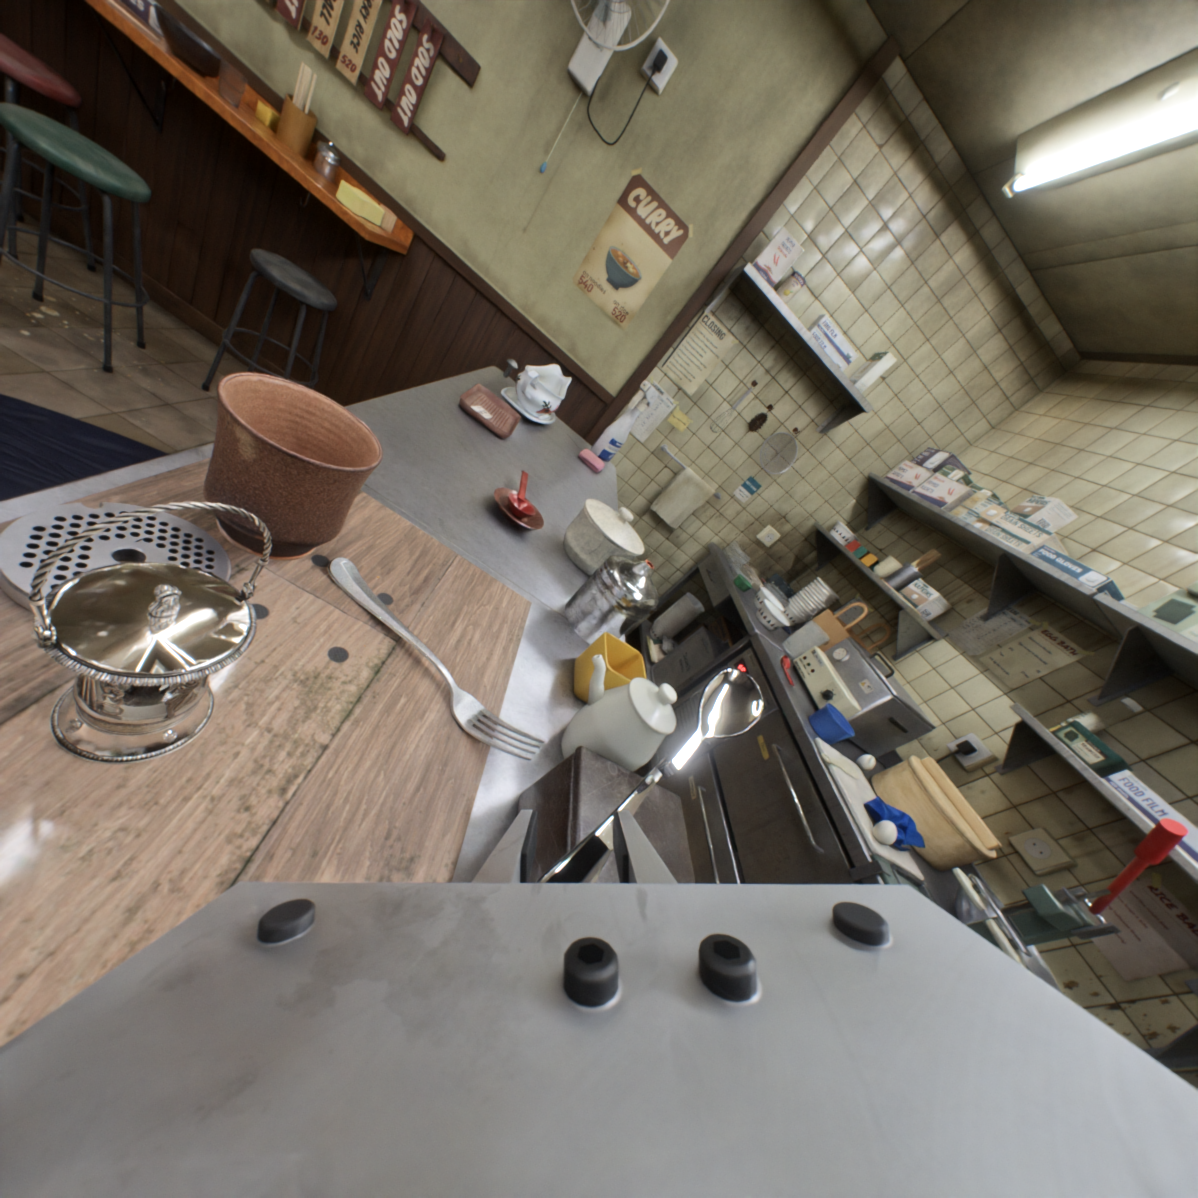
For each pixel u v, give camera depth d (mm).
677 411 1979
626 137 1499
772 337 1798
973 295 1674
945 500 1700
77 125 1481
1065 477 1560
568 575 541
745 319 1769
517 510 524
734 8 1327
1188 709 1034
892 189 1526
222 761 189
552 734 333
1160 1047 827
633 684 303
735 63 1388
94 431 1263
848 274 1666
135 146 1601
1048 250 1498
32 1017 122
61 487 224
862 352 1805
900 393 1880
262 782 193
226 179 1636
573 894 59
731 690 223
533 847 138
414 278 1769
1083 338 1680
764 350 1826
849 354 1732
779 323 1768
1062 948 988
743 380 1894
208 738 191
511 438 766
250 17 1405
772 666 1449
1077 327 1660
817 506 2189
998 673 1385
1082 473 1523
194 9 1404
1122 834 1009
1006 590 1443
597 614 442
